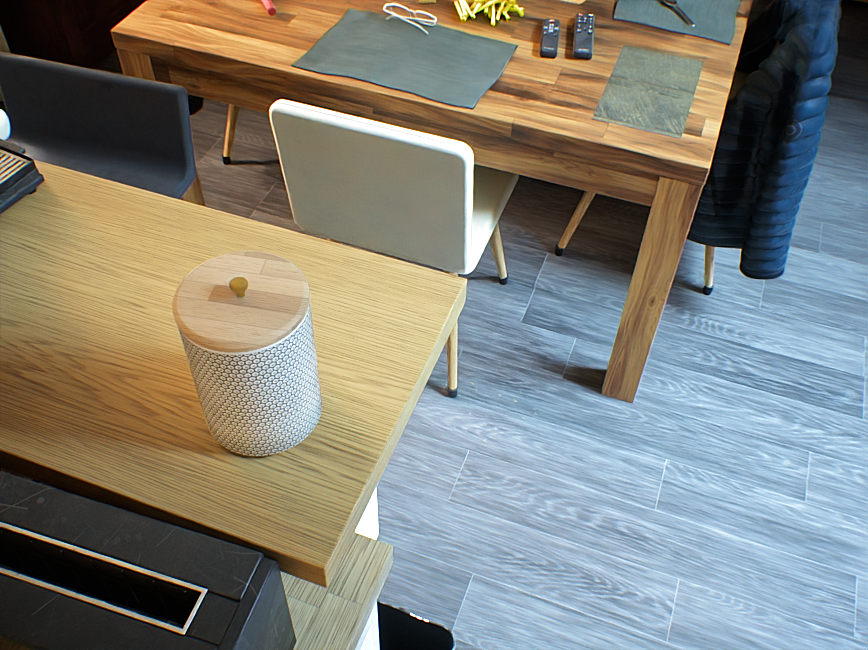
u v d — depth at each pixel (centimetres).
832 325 243.8
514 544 196.8
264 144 295.8
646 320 201.9
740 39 200.2
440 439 215.7
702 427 219.5
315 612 92.2
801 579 192.3
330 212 192.6
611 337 239.4
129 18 201.9
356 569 95.6
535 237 266.5
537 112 179.2
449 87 184.5
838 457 214.1
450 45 195.6
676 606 187.6
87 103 163.8
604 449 214.6
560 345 237.2
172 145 164.1
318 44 195.0
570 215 273.7
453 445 214.7
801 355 236.2
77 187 110.7
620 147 171.6
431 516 201.3
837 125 308.9
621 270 257.3
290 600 93.1
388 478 207.9
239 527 78.8
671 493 206.5
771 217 210.1
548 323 242.6
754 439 217.3
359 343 93.9
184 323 72.8
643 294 196.6
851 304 249.5
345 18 202.9
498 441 215.6
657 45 197.8
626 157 172.6
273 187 280.5
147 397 88.5
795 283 254.9
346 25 200.8
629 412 222.3
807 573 193.3
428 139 165.3
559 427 218.8
